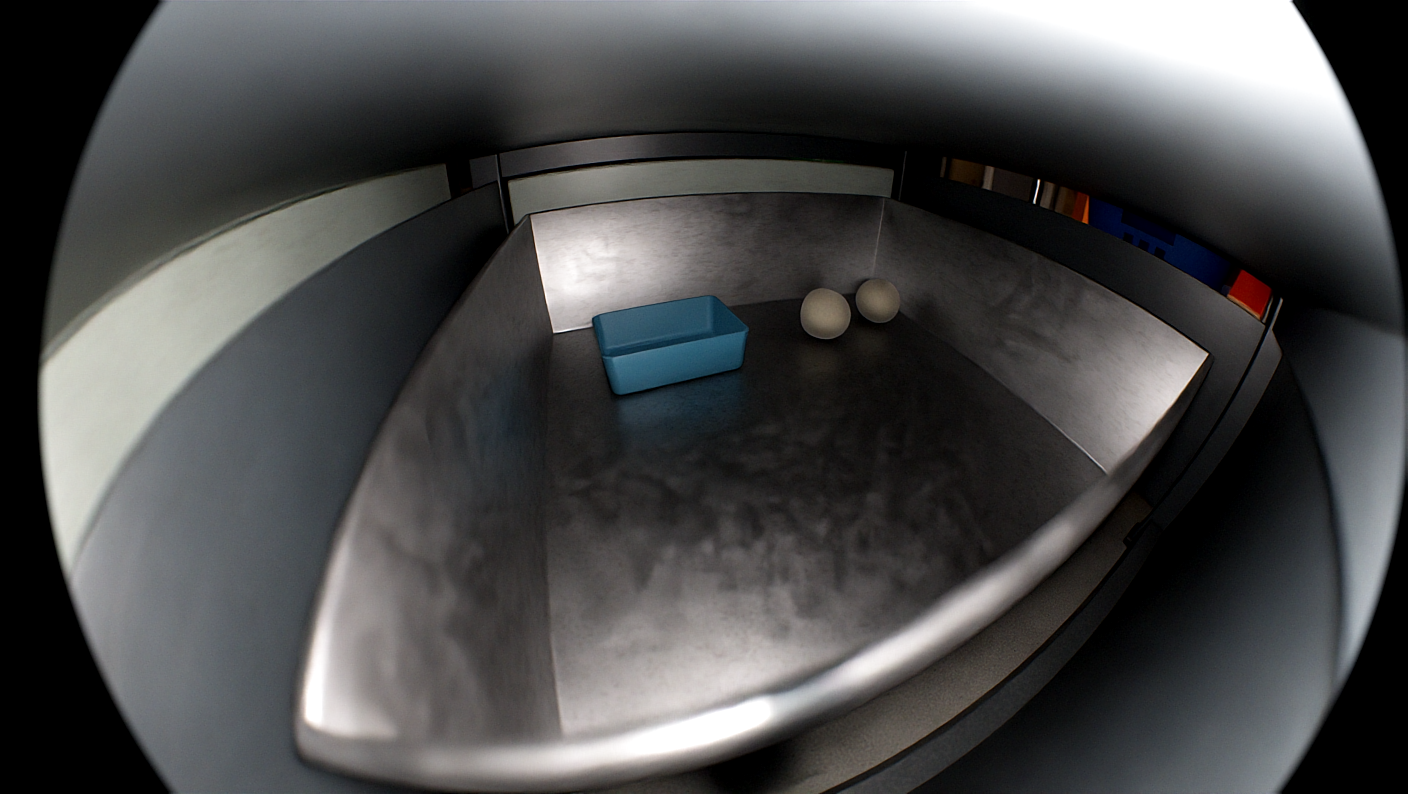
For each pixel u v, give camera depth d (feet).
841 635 0.713
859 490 1.048
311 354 0.307
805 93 0.286
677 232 1.742
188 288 0.186
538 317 1.457
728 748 0.183
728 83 0.253
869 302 1.826
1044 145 0.270
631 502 1.014
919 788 0.434
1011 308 1.369
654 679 0.639
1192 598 0.253
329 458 0.319
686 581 0.829
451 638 0.341
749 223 1.826
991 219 1.509
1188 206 0.195
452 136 0.353
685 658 0.680
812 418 1.308
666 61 0.172
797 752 0.654
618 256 1.715
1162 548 0.649
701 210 1.715
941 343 1.776
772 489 1.057
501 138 0.576
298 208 0.437
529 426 1.032
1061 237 1.184
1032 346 1.303
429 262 0.688
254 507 0.181
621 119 0.573
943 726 0.592
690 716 0.168
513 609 0.564
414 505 0.361
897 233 1.941
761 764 0.634
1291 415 0.193
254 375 0.207
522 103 0.248
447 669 0.304
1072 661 0.557
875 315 1.847
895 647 0.193
